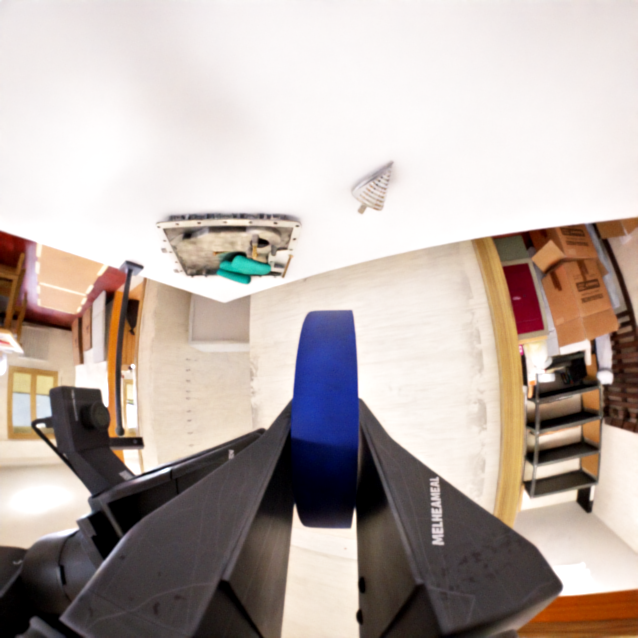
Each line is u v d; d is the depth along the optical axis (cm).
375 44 13.3
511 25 7.6
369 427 6.6
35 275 148.9
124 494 6.5
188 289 74.6
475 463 57.7
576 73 8.8
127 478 9.3
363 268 86.8
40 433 8.5
